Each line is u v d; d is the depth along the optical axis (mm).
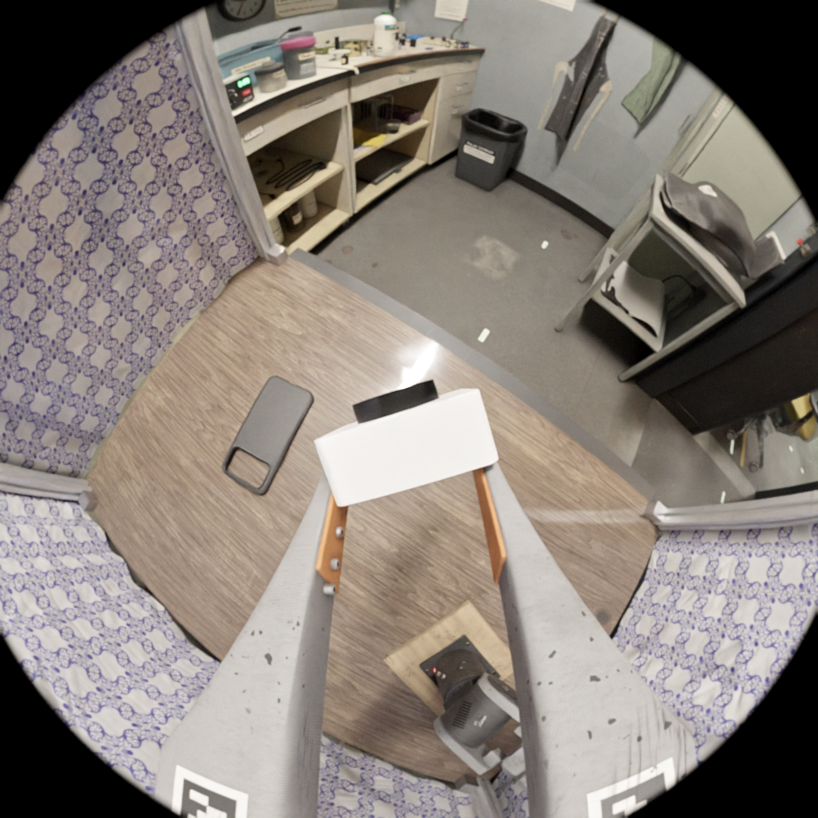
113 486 392
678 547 362
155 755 118
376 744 314
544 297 1471
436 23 872
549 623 51
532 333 1402
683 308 1147
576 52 712
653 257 1139
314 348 477
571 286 1512
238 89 482
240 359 466
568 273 1538
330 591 73
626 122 927
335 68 655
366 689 345
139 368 425
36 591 161
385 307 507
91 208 197
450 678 289
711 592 254
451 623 370
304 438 439
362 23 798
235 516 402
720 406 1046
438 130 1376
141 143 195
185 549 381
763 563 190
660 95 619
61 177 133
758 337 659
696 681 180
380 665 357
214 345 470
